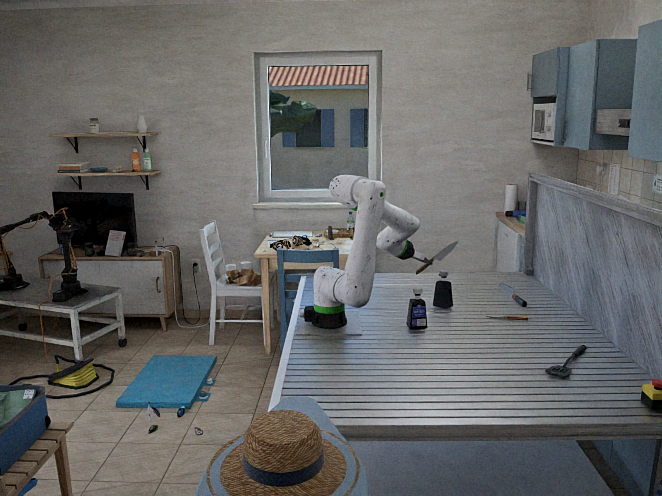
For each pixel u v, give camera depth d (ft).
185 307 16.209
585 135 11.768
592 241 8.318
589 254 8.423
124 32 14.647
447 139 14.925
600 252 8.057
